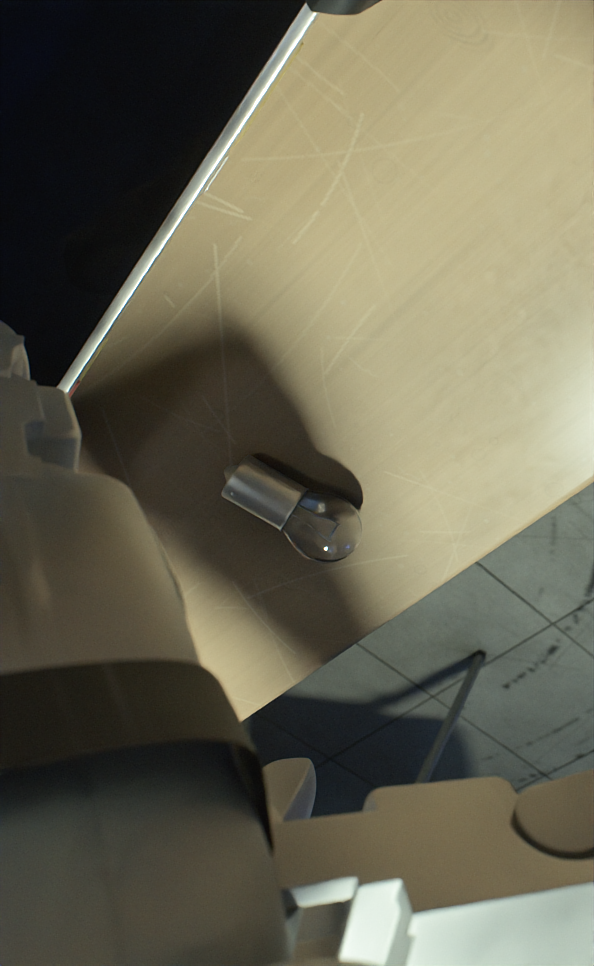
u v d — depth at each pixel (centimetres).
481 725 180.0
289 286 24.9
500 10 20.5
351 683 174.1
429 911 10.9
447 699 175.7
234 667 34.6
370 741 184.8
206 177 19.4
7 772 8.4
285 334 25.8
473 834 12.4
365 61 21.3
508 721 178.9
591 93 21.5
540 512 29.3
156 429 28.0
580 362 25.9
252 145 22.6
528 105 21.7
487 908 11.4
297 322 25.5
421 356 26.0
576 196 23.0
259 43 17.9
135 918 8.2
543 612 160.1
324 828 11.7
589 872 12.3
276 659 34.2
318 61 21.3
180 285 25.0
